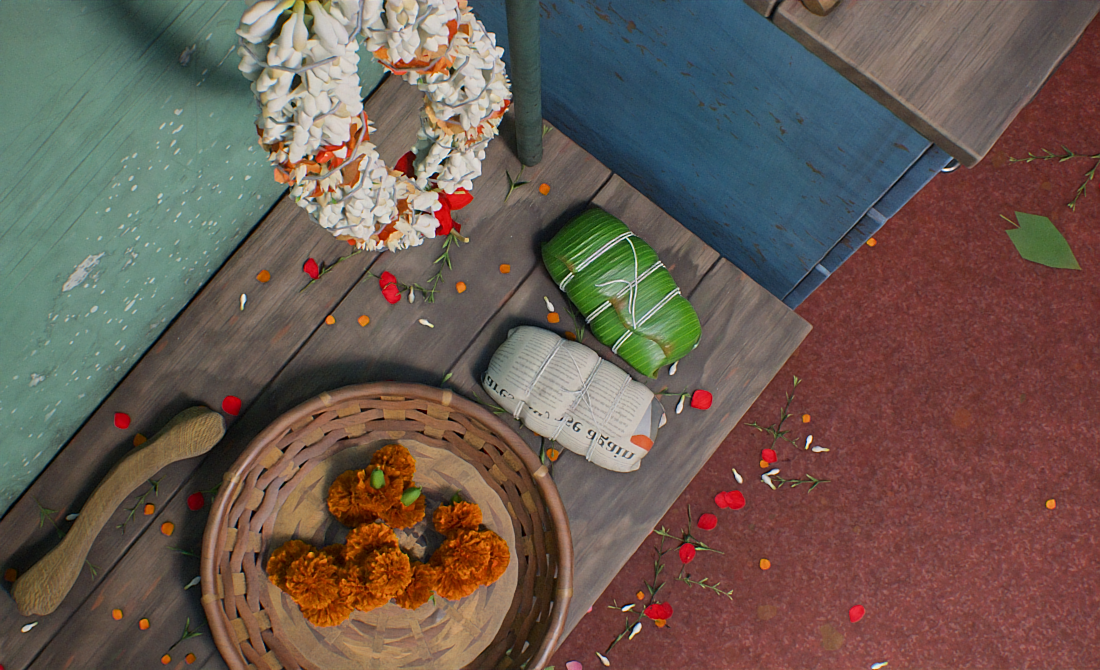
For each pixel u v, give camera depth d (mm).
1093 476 1635
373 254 1396
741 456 1636
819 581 1614
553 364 1323
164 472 1361
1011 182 1690
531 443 1367
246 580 1325
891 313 1664
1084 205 1686
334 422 1341
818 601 1610
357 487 1296
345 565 1290
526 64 1108
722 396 1377
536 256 1397
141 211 1148
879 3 884
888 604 1610
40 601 1301
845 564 1617
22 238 1004
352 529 1345
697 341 1372
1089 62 1715
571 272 1339
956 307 1666
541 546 1324
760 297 1392
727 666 1598
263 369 1377
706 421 1373
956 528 1624
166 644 1334
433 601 1315
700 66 1062
